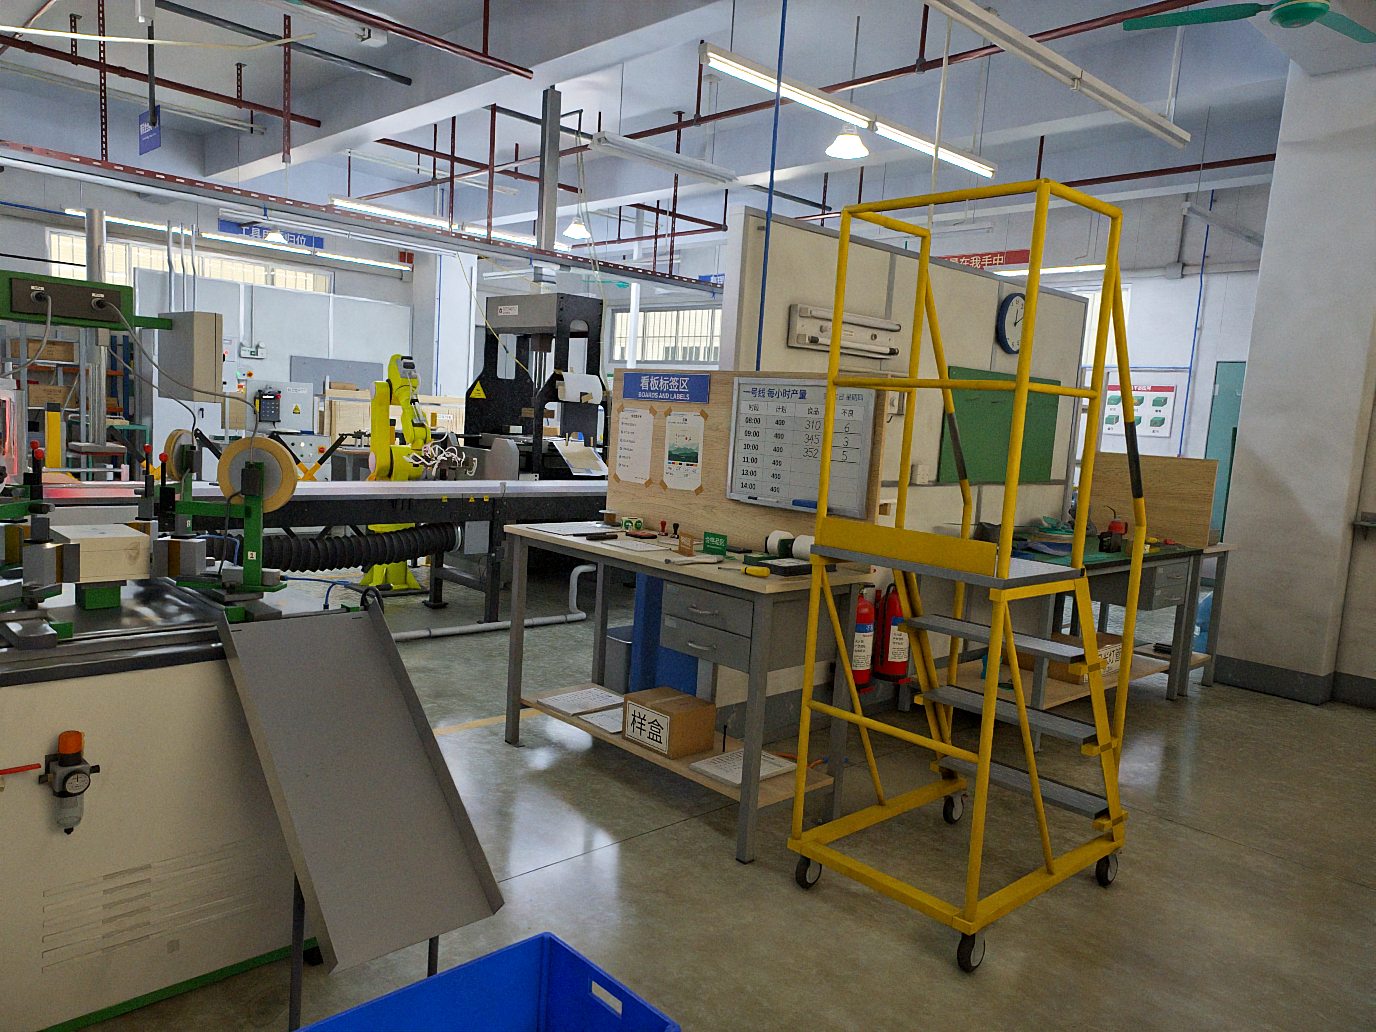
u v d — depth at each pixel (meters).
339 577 7.098
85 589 2.301
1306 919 2.922
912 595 3.097
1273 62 5.525
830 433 2.702
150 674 1.998
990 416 4.966
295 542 4.961
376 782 1.984
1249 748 4.502
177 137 9.851
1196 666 5.412
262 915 2.220
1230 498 5.598
